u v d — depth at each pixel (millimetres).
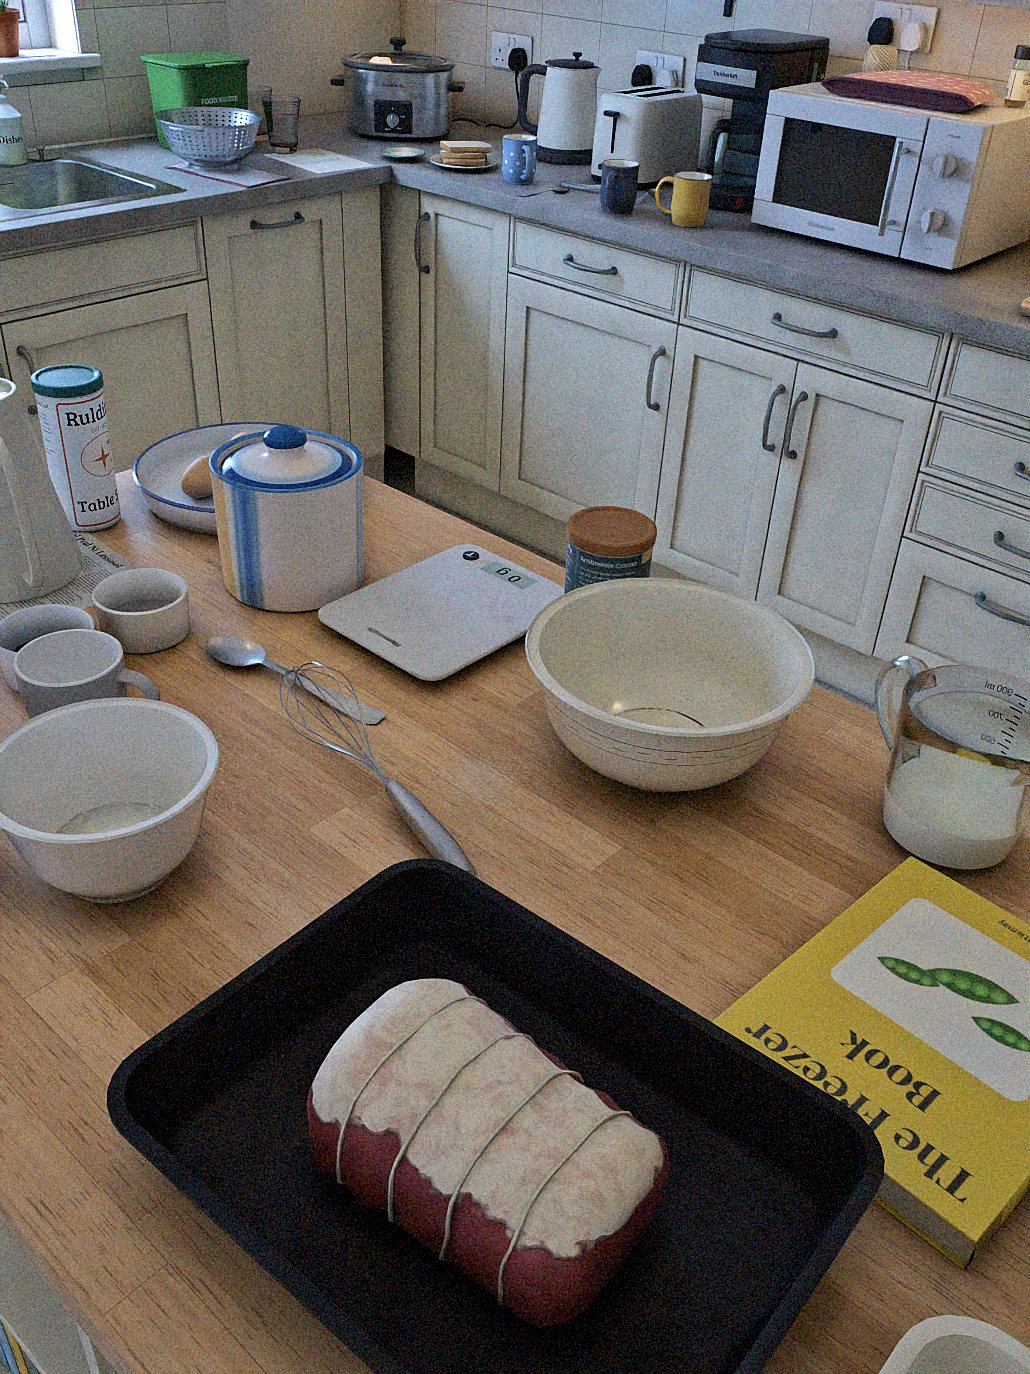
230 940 853
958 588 2421
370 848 937
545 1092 657
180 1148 713
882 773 1043
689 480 2780
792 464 2568
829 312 2375
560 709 953
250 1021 751
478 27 3368
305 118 3404
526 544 3304
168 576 1182
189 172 2783
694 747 914
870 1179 649
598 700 1077
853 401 2414
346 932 801
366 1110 651
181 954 840
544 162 3056
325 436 1250
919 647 2540
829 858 951
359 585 1259
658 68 3037
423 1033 673
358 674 1133
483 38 3371
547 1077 662
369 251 3068
